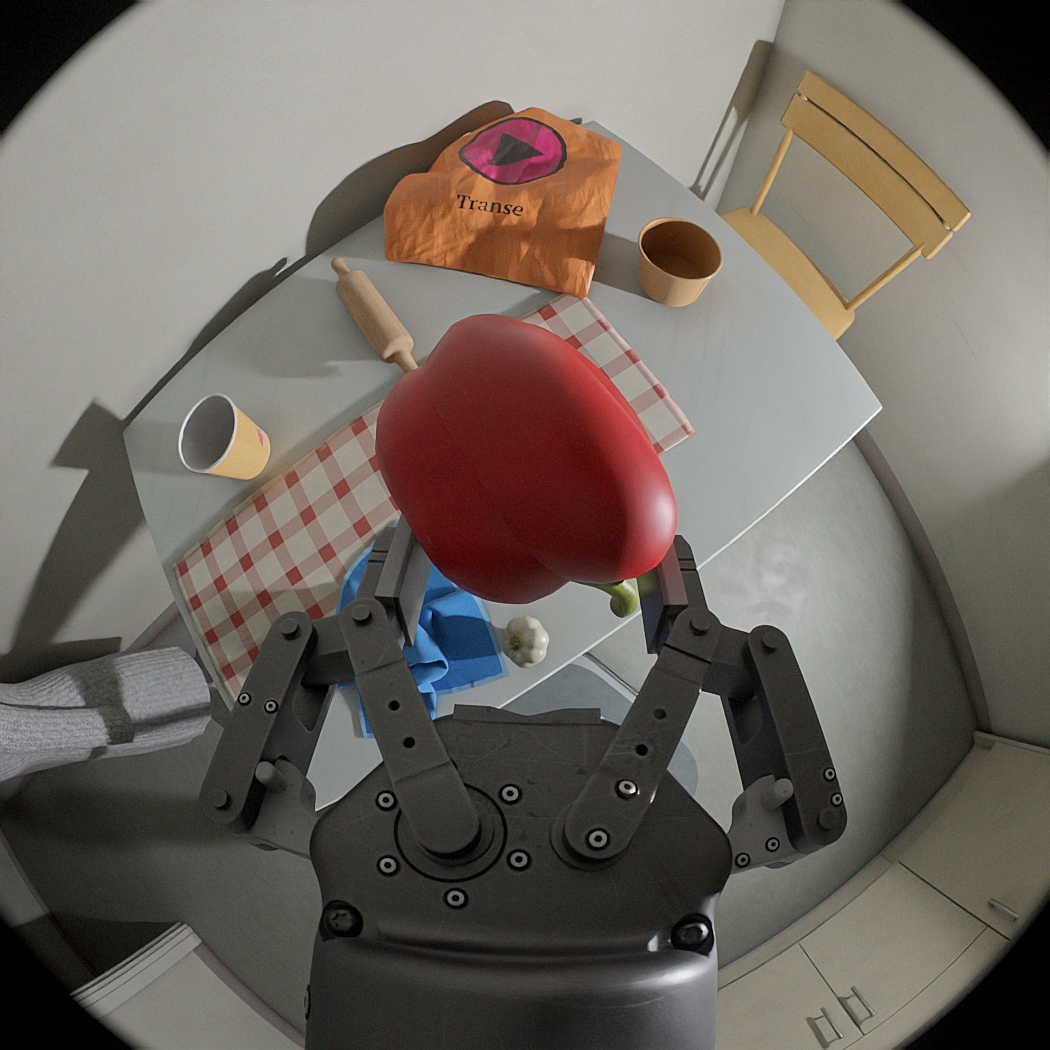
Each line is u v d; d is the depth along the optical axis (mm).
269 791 86
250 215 450
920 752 1052
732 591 1180
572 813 73
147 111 212
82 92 115
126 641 1145
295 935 1109
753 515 485
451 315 538
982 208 361
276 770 84
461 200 470
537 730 94
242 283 542
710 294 521
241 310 585
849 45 318
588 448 108
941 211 432
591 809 74
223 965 1081
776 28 413
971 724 1035
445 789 77
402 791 76
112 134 202
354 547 508
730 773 1115
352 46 297
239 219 443
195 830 1181
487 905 66
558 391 111
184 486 538
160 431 554
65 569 690
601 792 76
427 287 546
